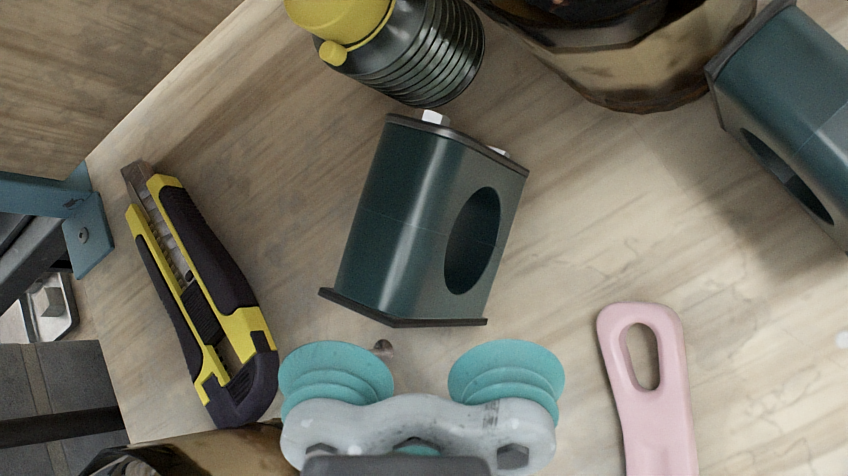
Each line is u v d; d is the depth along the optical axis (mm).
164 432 345
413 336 278
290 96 319
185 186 349
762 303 215
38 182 356
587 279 245
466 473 106
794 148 154
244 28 338
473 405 171
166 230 339
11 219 579
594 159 247
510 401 166
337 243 299
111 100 330
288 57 321
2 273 581
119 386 366
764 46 155
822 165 149
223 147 338
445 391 269
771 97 154
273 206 319
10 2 247
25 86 292
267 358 301
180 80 358
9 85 286
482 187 221
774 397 211
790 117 152
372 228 205
